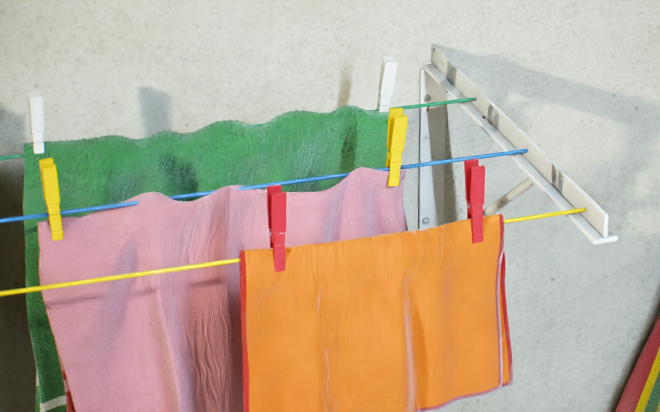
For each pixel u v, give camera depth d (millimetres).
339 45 2010
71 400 1747
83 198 1802
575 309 2249
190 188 1850
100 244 1679
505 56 2085
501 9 2062
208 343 1748
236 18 1957
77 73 1918
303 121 1863
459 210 2140
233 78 1981
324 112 2034
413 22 2030
